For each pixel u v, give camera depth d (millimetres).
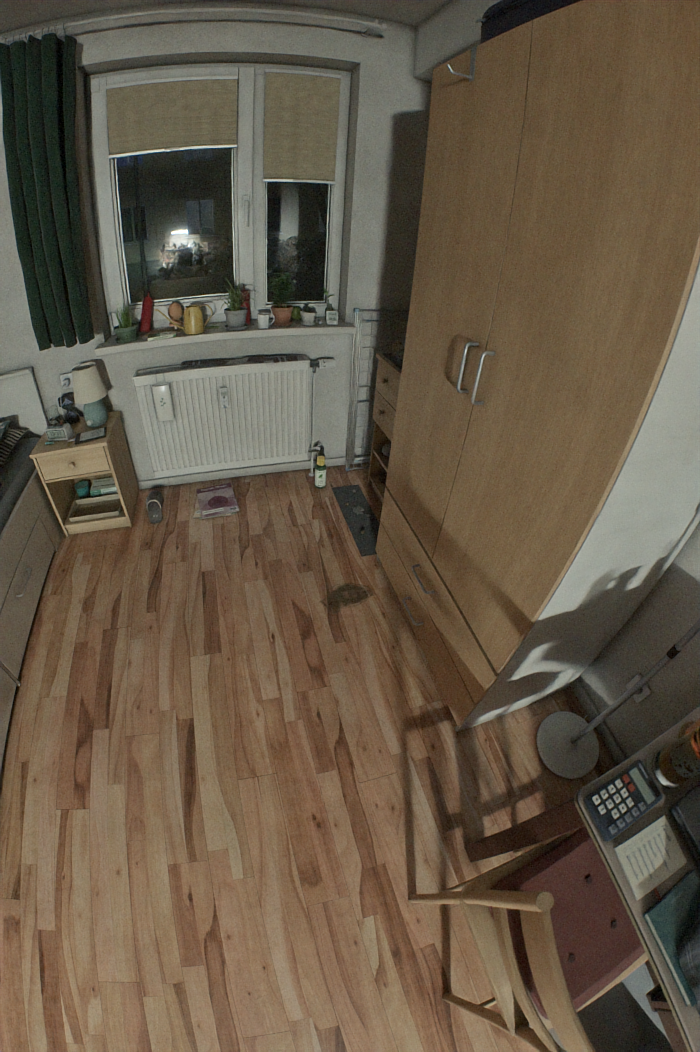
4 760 1033
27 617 1441
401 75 1197
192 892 842
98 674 1367
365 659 1513
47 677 1320
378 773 1171
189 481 2354
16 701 1216
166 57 976
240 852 953
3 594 1284
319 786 1132
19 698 1229
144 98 1106
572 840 619
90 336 1513
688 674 884
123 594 1683
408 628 1633
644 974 495
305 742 1248
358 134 1375
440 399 1119
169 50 938
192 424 2006
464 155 733
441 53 977
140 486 2279
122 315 1623
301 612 1677
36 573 1589
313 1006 615
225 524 2085
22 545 1493
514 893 393
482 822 1030
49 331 1501
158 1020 532
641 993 473
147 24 827
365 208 1624
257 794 1099
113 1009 527
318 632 1603
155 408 1897
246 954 720
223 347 1919
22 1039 369
